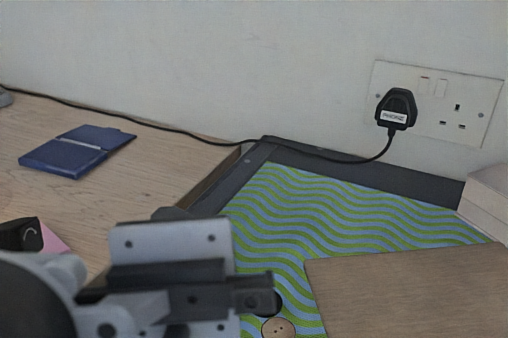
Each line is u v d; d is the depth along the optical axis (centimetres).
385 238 45.3
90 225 50.3
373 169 57.4
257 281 14.6
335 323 35.4
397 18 50.9
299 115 62.5
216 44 62.7
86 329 13.1
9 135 68.2
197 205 49.5
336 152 61.0
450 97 51.7
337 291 38.3
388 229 46.6
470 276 40.4
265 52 60.1
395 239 45.2
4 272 12.0
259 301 14.2
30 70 82.2
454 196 52.6
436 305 37.3
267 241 44.3
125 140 66.5
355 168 57.4
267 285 14.3
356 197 51.5
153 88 71.6
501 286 39.5
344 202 50.5
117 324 13.0
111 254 15.4
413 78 52.4
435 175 56.6
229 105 66.8
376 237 45.4
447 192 53.3
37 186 56.6
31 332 11.1
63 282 13.2
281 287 39.0
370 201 50.9
